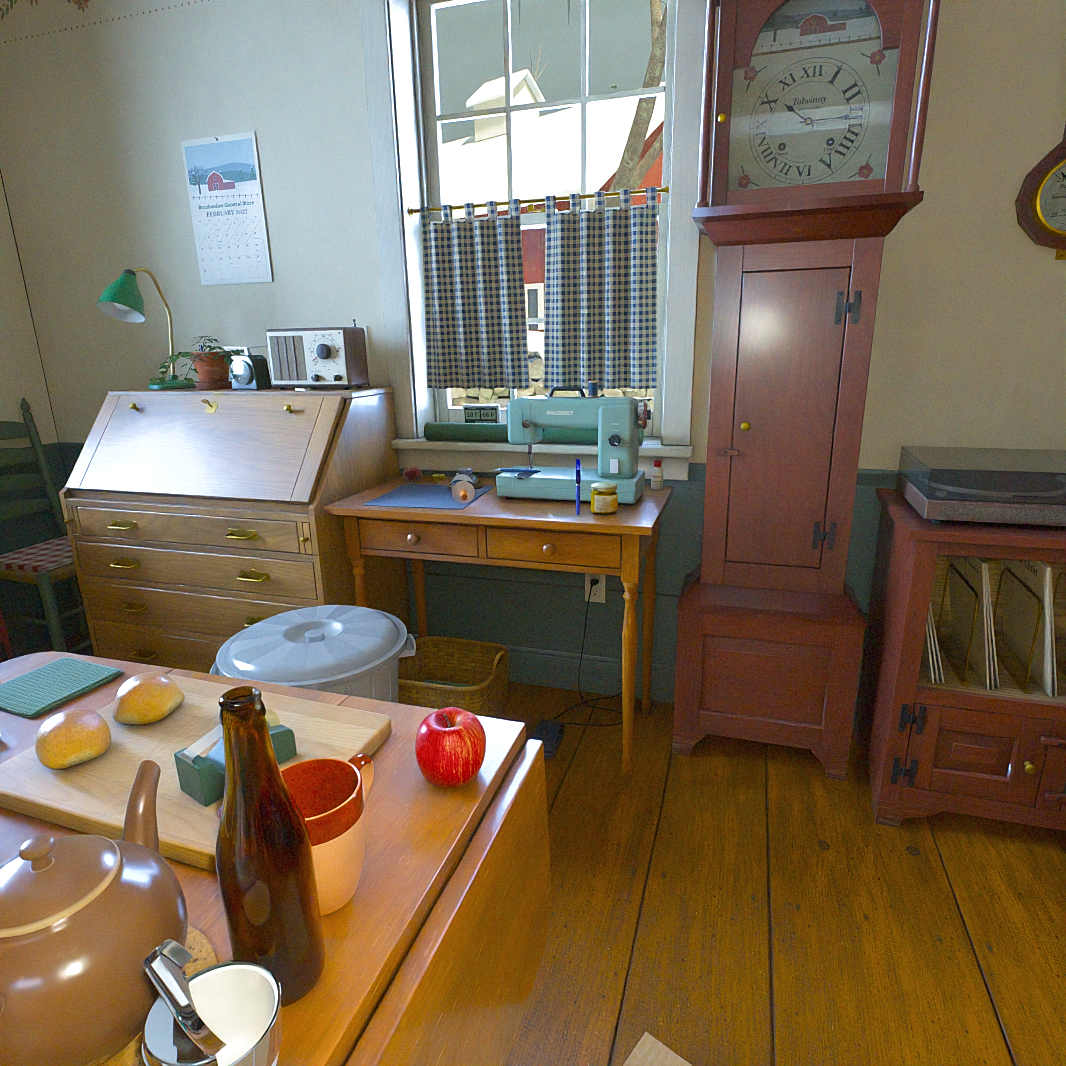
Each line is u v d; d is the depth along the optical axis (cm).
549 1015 124.7
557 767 196.8
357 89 206.3
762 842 166.1
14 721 85.5
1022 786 157.9
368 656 159.4
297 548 194.5
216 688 88.1
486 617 243.2
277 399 208.1
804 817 174.3
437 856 61.6
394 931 53.8
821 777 189.8
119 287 215.2
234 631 210.6
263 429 204.7
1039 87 158.3
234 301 239.5
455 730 69.5
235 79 217.2
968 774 161.2
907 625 156.0
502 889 69.7
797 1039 119.5
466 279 216.2
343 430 200.4
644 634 215.4
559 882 155.1
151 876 45.9
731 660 188.3
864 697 196.5
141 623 222.2
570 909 147.7
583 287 204.4
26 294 266.9
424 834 64.3
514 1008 74.9
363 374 216.9
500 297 215.7
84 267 255.3
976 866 157.1
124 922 42.3
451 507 185.5
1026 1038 118.9
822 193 154.6
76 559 223.3
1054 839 165.0
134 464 212.9
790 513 177.3
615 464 183.3
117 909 42.7
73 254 255.2
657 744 206.8
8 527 266.1
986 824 170.4
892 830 169.1
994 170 165.1
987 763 159.0
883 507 188.2
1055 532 144.7
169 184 234.7
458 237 211.0
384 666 160.4
